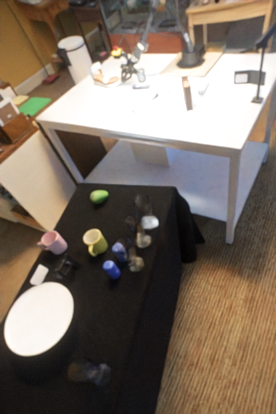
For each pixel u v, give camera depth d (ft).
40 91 14.354
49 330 2.960
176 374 4.924
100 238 3.709
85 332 3.225
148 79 5.914
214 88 5.138
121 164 7.816
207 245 6.498
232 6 9.570
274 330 5.080
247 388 4.588
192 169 7.130
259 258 6.044
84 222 4.352
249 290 5.639
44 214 6.971
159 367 4.525
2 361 3.185
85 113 5.466
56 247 3.890
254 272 5.862
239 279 5.825
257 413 4.352
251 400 4.471
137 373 3.377
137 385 3.417
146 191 4.523
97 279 3.649
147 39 11.540
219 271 6.023
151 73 6.084
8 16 13.423
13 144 5.723
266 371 4.691
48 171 6.714
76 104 5.810
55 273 3.836
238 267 6.001
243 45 13.193
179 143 4.394
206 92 5.096
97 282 3.620
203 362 4.967
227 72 5.457
